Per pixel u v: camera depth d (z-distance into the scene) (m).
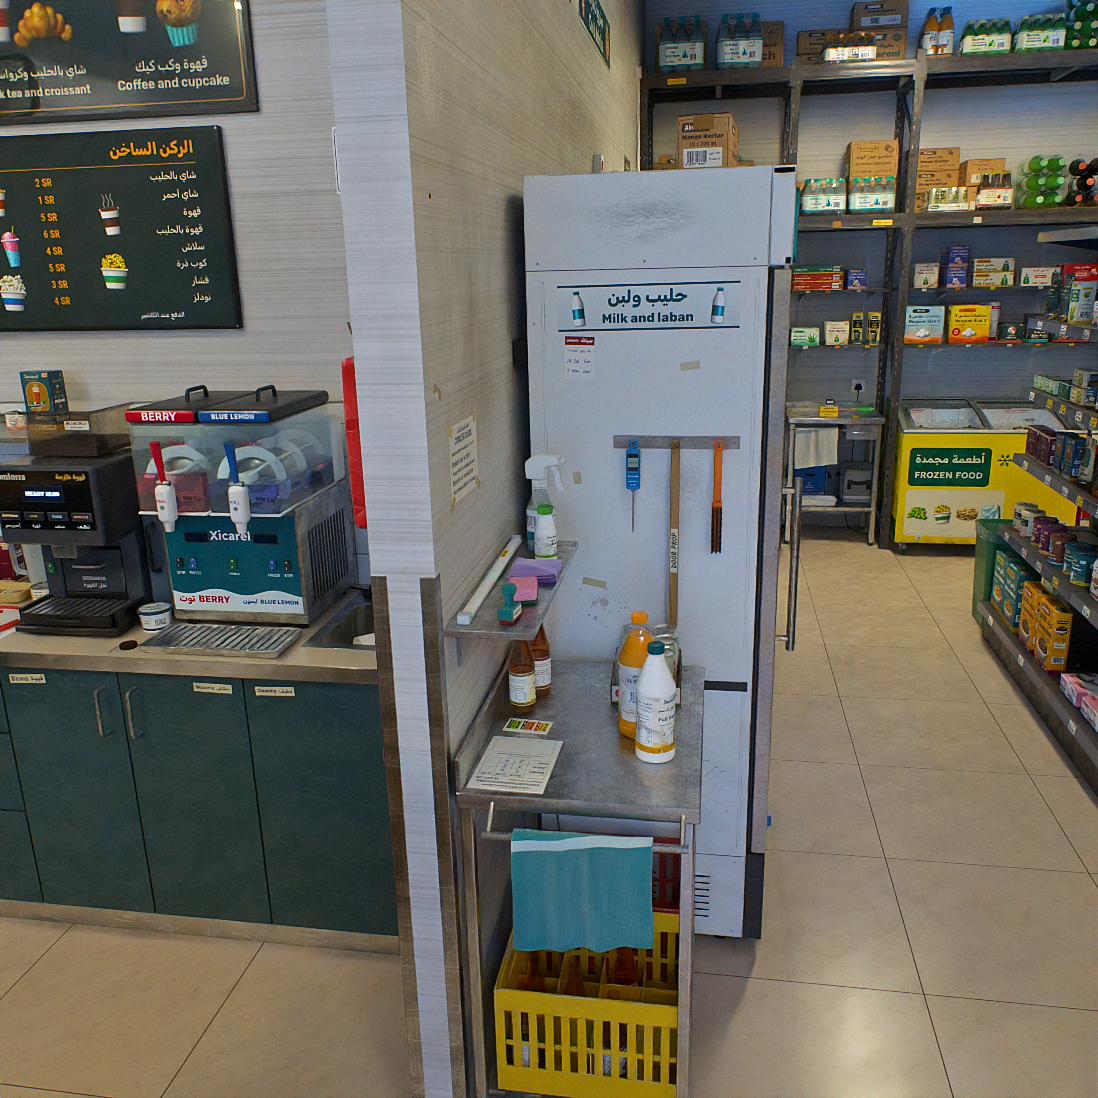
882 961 2.606
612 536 2.389
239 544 2.542
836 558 6.119
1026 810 3.297
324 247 2.697
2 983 2.605
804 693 4.227
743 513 2.318
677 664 2.350
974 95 5.988
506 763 1.954
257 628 2.565
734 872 2.596
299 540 2.513
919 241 6.270
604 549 2.401
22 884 2.760
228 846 2.602
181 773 2.560
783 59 6.105
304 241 2.702
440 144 1.694
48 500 2.481
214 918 2.680
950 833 3.176
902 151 6.140
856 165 5.957
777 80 5.610
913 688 4.250
